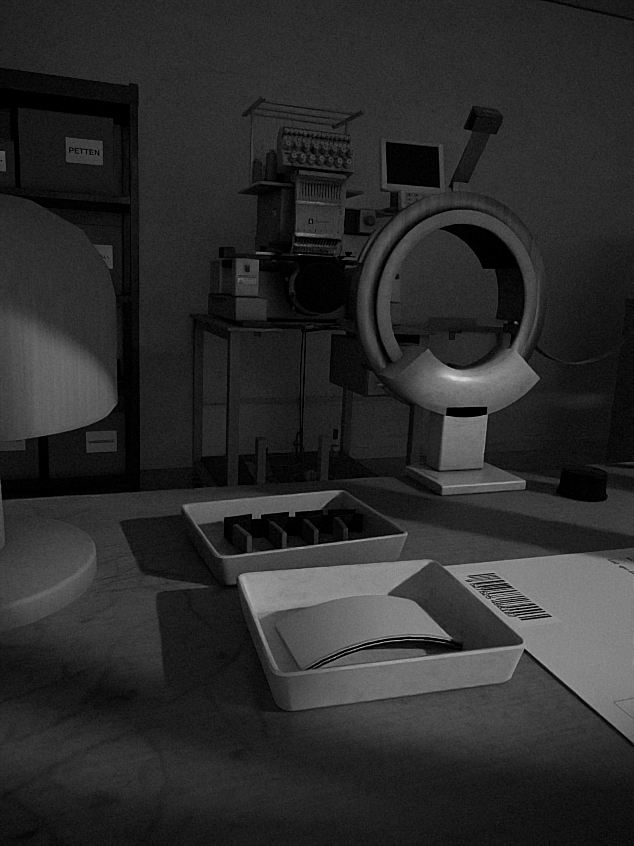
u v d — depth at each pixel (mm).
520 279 677
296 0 3436
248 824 224
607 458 3546
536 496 603
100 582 395
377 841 220
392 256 598
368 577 384
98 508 520
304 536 462
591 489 593
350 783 245
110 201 2879
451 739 271
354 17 3552
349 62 3591
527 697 302
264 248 2601
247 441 3823
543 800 241
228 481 2424
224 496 563
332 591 378
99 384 352
